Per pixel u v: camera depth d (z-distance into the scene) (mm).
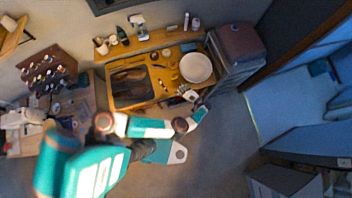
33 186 203
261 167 1461
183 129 625
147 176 1435
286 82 1974
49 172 235
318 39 617
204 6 795
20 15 326
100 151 348
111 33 757
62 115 864
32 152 721
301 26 702
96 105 930
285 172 1088
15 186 991
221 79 1059
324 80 2100
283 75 2009
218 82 1134
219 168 1527
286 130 1729
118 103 928
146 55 1064
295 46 798
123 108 925
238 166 1546
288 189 803
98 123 442
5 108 795
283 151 1166
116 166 493
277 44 978
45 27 475
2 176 955
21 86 724
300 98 1911
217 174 1503
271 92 1892
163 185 1418
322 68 1941
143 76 981
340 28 783
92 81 974
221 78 1054
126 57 1058
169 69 1042
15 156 662
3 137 803
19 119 567
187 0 714
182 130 619
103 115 457
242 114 1757
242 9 900
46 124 743
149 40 843
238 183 1475
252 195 1330
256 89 1885
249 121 1735
